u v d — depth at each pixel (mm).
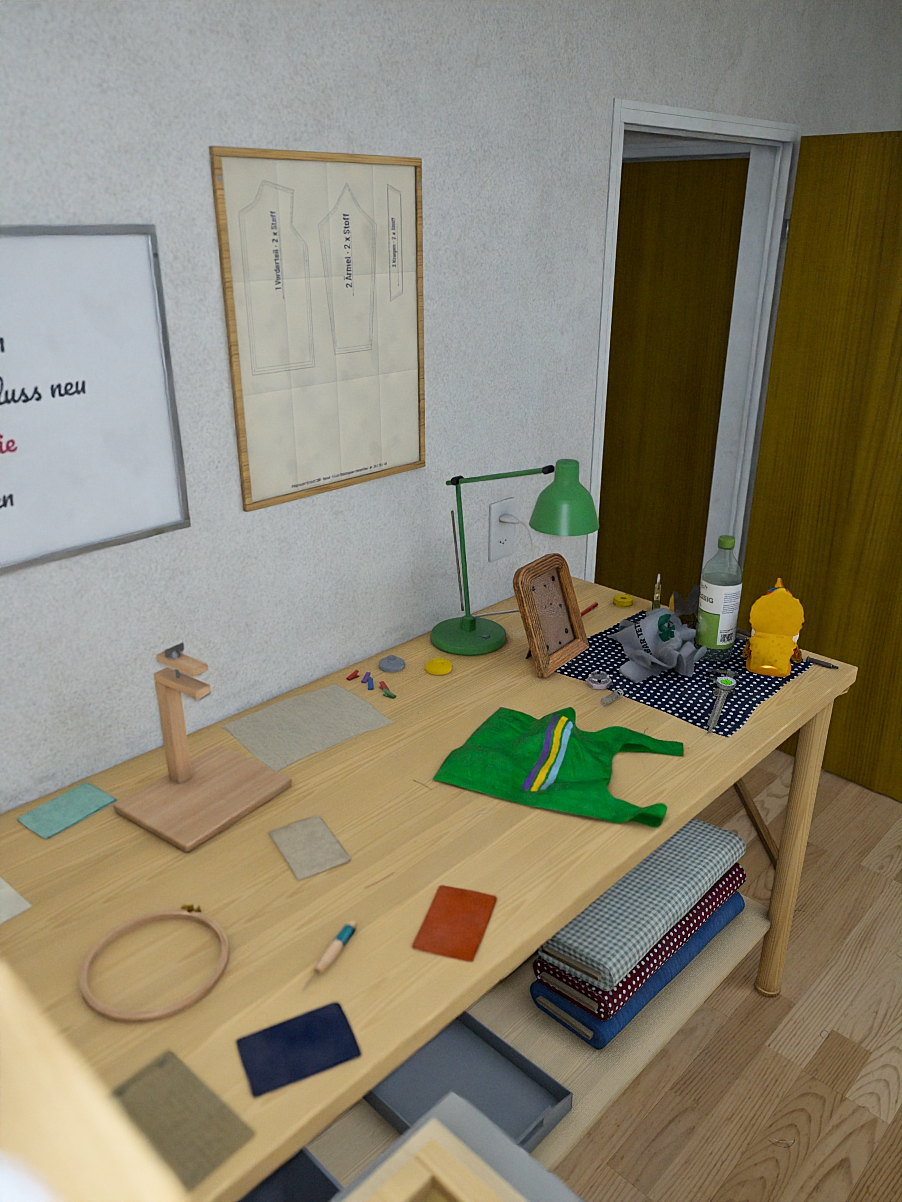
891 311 2600
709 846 2119
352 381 1734
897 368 2630
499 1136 969
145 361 1426
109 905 1262
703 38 2240
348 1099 1010
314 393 1677
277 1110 975
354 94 1574
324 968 1147
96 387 1381
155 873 1323
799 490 2947
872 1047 2121
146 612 1559
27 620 1412
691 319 3593
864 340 2675
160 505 1513
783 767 3190
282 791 1511
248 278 1515
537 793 1491
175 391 1485
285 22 1447
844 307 2690
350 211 1625
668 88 2195
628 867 1373
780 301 2822
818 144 2617
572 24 1905
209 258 1464
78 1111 399
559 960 1854
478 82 1765
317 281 1615
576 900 1278
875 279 2607
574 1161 1865
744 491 3101
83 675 1506
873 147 2517
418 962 1167
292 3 1447
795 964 2355
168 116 1355
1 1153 381
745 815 2936
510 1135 1672
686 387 3692
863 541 2842
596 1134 1920
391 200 1683
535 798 1480
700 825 2202
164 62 1330
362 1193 894
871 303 2633
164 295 1427
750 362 2946
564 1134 1680
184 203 1409
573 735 1603
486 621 2088
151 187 1366
